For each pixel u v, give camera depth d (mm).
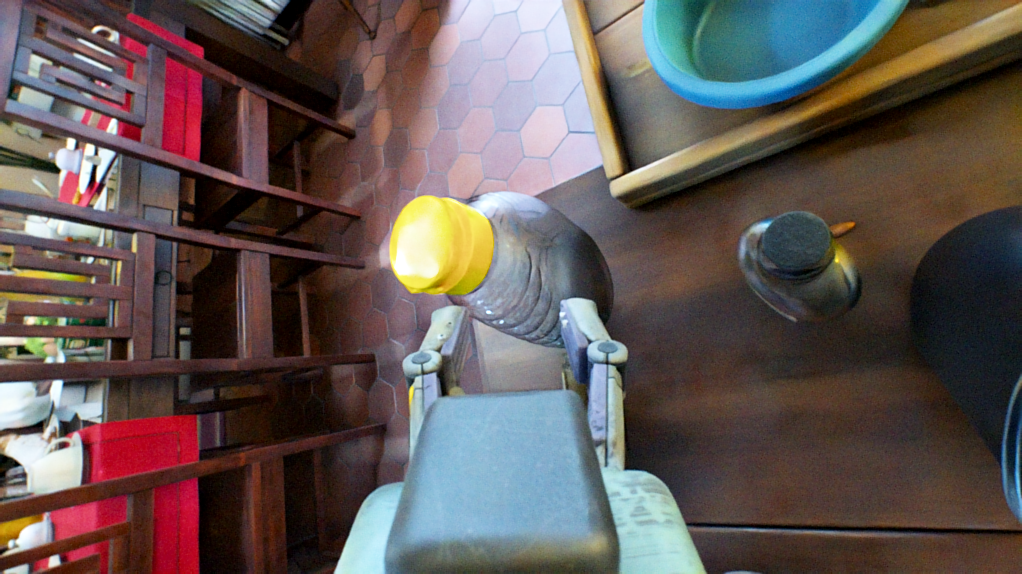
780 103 215
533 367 306
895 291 194
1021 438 99
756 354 225
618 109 269
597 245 286
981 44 159
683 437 242
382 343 1575
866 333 198
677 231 255
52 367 856
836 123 202
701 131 237
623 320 270
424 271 165
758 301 226
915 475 183
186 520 1073
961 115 185
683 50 233
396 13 1739
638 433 257
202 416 2509
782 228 107
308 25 2201
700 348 241
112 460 993
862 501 193
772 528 214
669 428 247
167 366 1039
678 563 54
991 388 113
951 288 141
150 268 1069
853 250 204
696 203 250
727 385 231
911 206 193
